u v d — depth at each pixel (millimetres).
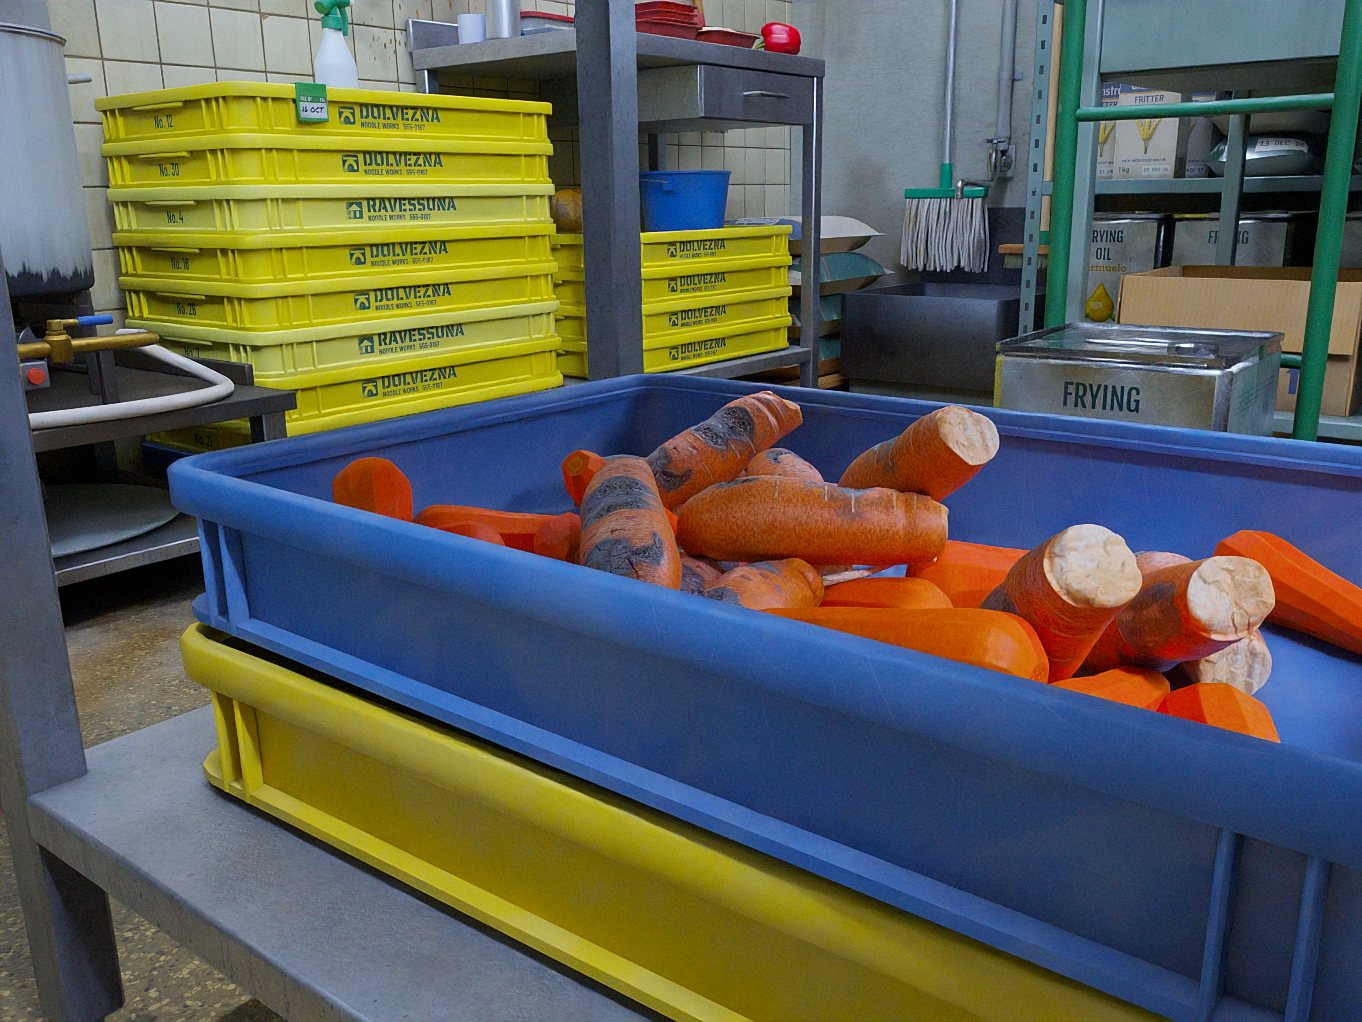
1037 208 2570
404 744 508
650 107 2384
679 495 716
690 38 2307
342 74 1936
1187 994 309
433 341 1955
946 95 3061
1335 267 1231
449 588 465
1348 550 605
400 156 1846
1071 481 692
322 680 697
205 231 1731
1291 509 618
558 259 2311
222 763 616
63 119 1513
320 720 545
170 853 579
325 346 1793
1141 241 2482
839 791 376
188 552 1541
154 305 1878
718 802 409
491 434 772
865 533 540
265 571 579
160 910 556
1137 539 674
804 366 2780
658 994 449
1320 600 556
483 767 477
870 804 369
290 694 556
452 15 2433
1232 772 282
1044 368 1205
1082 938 331
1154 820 310
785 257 2659
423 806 530
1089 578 398
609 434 861
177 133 1722
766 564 529
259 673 571
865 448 778
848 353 2957
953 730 330
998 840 342
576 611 420
